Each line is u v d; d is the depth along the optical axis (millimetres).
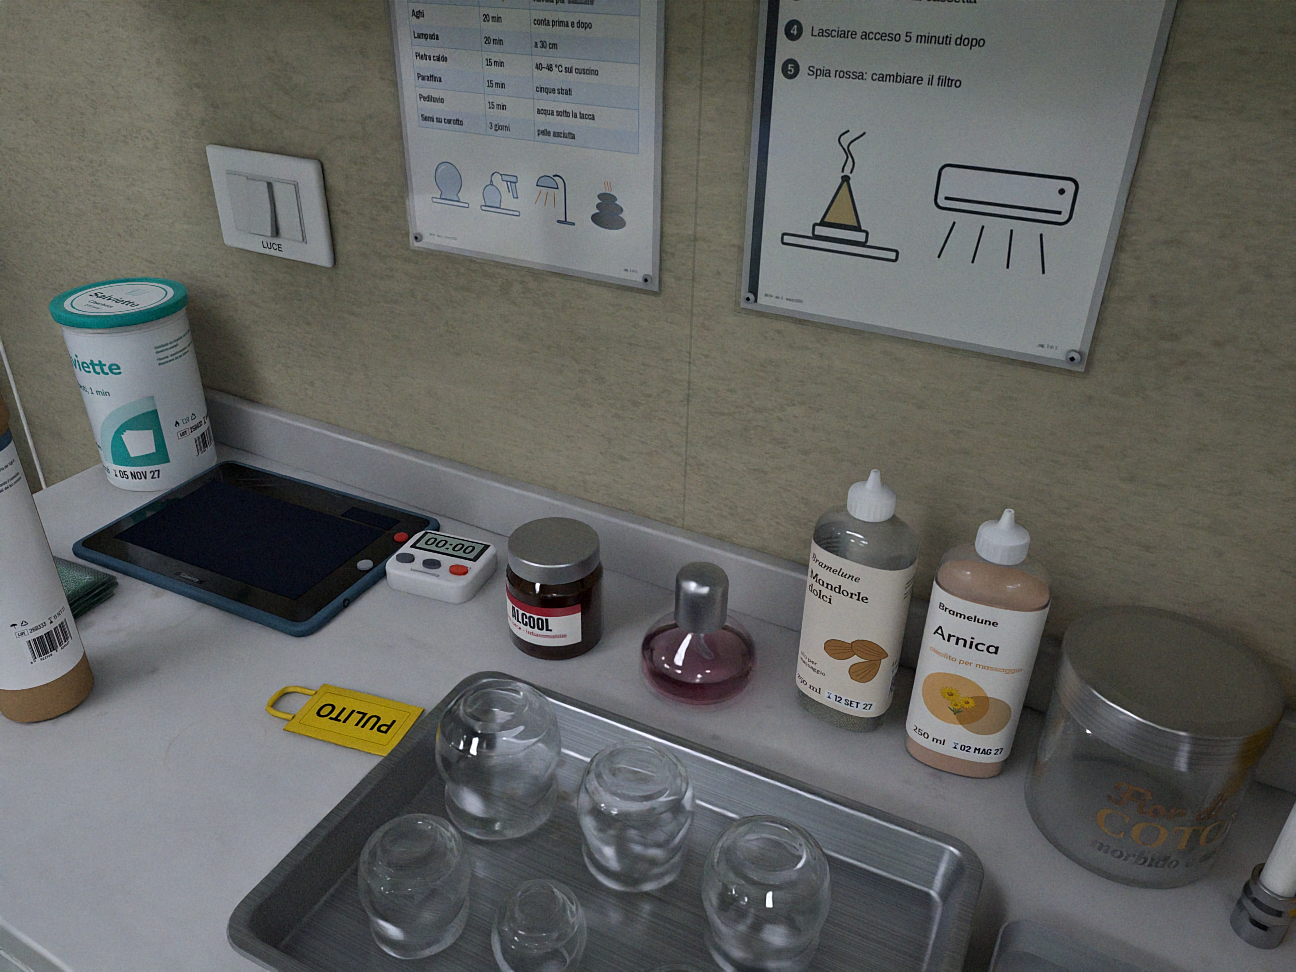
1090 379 556
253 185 787
